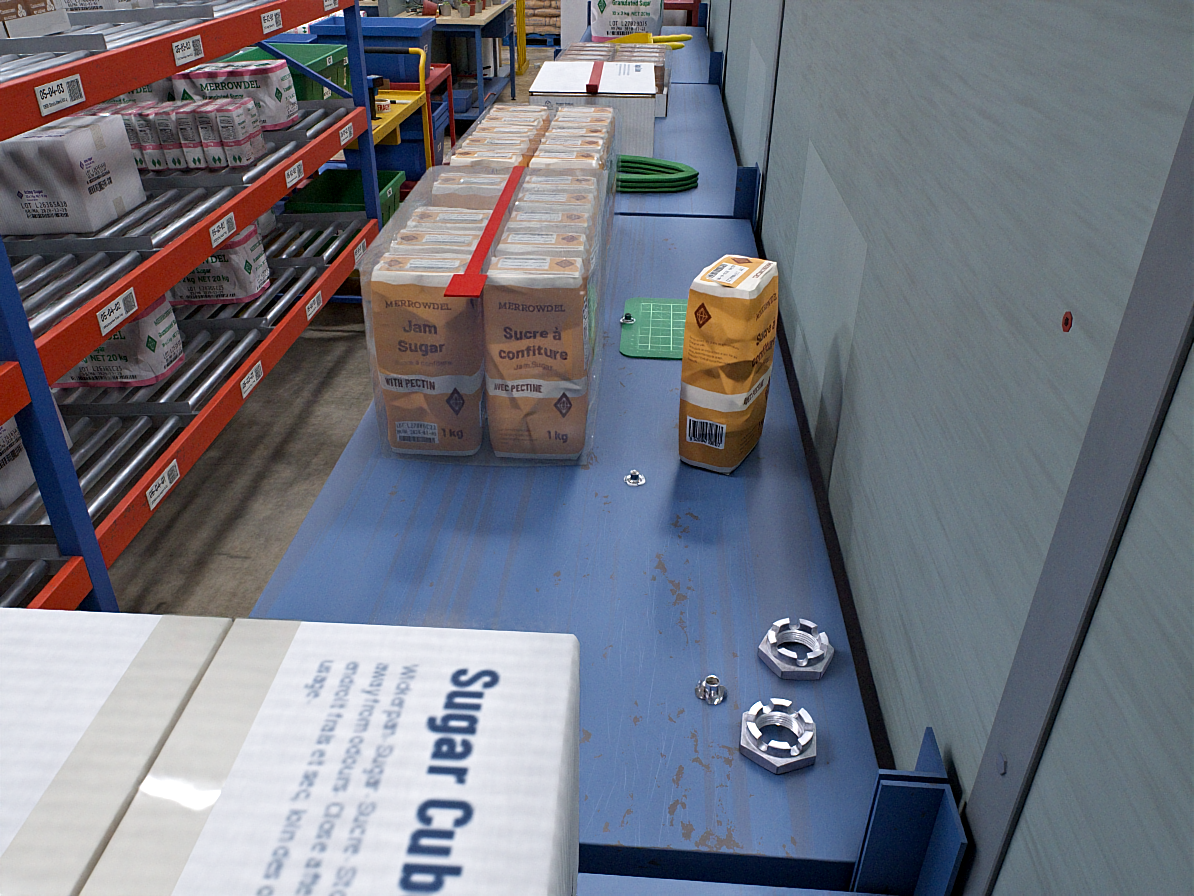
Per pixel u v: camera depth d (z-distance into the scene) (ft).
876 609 2.227
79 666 0.996
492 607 2.339
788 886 1.788
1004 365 1.495
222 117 9.689
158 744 0.910
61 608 6.478
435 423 2.846
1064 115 1.315
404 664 1.003
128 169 8.747
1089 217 1.225
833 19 3.148
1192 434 0.972
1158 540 1.027
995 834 1.412
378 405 3.232
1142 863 1.030
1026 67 1.460
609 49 7.771
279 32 9.709
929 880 1.616
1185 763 0.958
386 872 0.793
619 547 2.554
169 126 9.769
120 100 11.566
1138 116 1.112
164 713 0.941
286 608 2.329
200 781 0.871
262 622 1.058
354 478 2.837
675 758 1.941
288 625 1.054
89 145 8.168
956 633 1.662
